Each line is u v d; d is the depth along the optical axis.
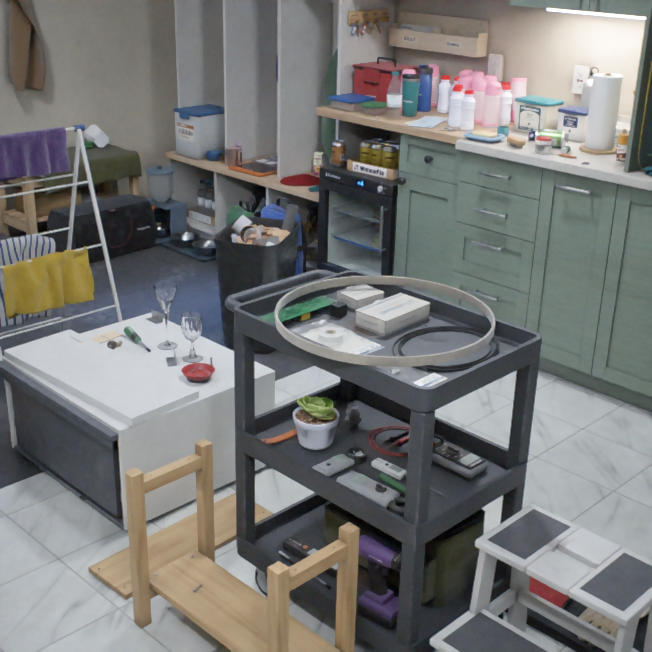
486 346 2.333
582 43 4.163
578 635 2.359
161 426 2.920
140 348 3.344
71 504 3.099
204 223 5.733
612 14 3.686
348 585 2.250
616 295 3.683
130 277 5.048
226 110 5.340
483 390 3.932
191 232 5.598
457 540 2.427
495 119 4.236
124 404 2.903
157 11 5.914
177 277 5.066
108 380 3.049
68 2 5.489
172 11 5.989
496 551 2.232
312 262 5.132
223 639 2.352
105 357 3.207
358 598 2.496
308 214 5.334
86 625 2.576
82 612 2.622
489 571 2.319
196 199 5.881
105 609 2.636
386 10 4.756
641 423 3.704
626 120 4.092
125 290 4.872
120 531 2.971
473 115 4.163
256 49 5.364
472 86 4.304
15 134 3.494
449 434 2.586
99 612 2.624
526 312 3.996
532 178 3.810
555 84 4.304
